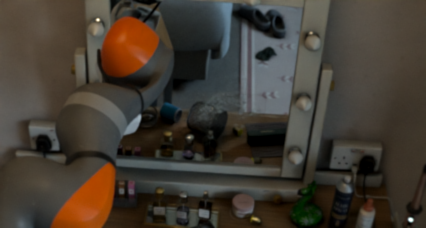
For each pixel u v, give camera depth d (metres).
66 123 1.472
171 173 2.202
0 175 1.376
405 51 2.001
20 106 2.184
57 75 2.109
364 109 2.127
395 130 2.168
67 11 1.980
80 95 1.500
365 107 2.123
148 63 1.604
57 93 2.148
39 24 2.008
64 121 1.477
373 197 2.220
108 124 1.476
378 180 2.240
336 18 1.951
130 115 1.543
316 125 2.044
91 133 1.449
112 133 1.479
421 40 1.976
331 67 1.946
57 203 1.350
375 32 1.970
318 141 2.078
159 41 1.634
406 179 2.284
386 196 2.229
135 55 1.585
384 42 1.987
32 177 1.362
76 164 1.417
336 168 2.220
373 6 1.923
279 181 2.193
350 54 2.017
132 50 1.581
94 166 1.415
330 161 2.208
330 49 2.011
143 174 2.193
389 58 2.017
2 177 1.372
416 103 2.105
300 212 2.091
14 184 1.359
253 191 2.174
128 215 2.128
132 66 1.595
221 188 2.173
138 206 2.158
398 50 2.000
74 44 2.043
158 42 1.629
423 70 2.035
